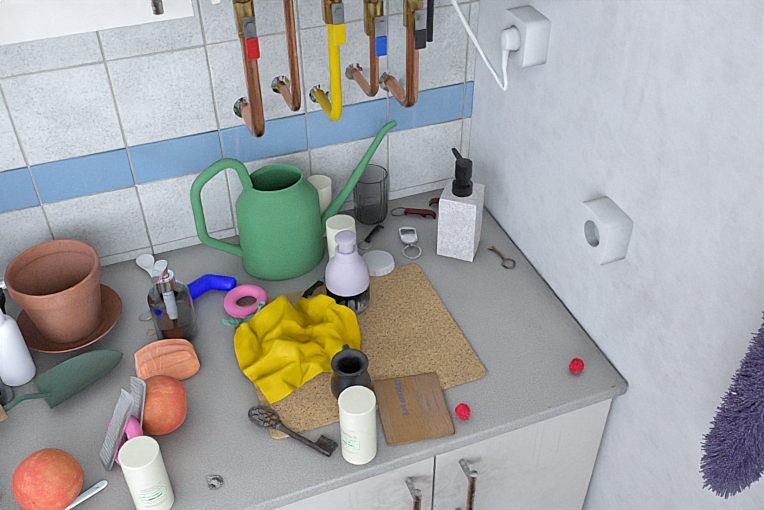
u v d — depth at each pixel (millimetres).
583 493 1391
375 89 1276
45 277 1293
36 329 1295
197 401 1184
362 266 1268
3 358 1166
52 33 866
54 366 1239
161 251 1451
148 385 1098
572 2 1112
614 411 1271
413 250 1451
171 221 1420
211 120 1328
